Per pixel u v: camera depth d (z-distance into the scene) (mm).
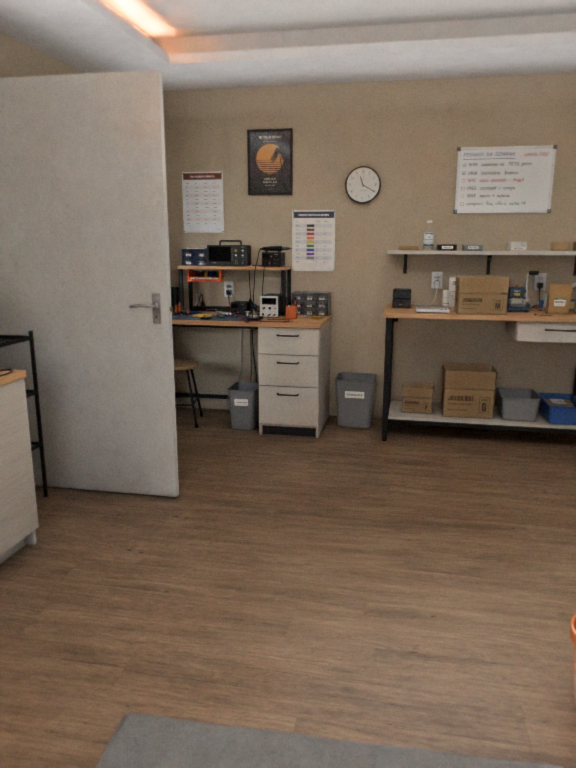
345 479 3564
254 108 4459
